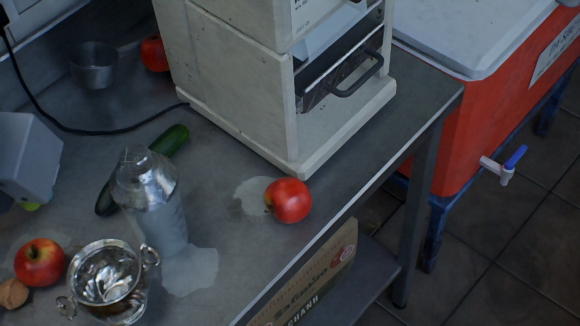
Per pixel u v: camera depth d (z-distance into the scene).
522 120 1.772
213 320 0.969
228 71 0.998
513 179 2.099
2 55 1.138
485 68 1.263
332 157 1.122
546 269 1.920
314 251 1.057
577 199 2.047
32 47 1.169
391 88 1.145
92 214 1.081
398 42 1.365
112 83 1.241
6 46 1.120
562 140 2.175
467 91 1.325
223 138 1.156
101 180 1.118
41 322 0.980
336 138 1.087
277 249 1.029
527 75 1.548
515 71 1.450
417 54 1.345
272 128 1.018
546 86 1.761
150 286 1.004
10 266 1.034
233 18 0.895
